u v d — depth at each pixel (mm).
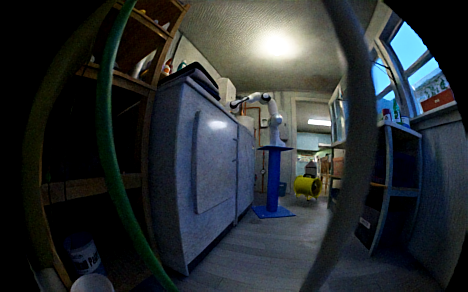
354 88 51
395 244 579
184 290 481
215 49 1375
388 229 598
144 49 405
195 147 563
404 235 545
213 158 711
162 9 261
